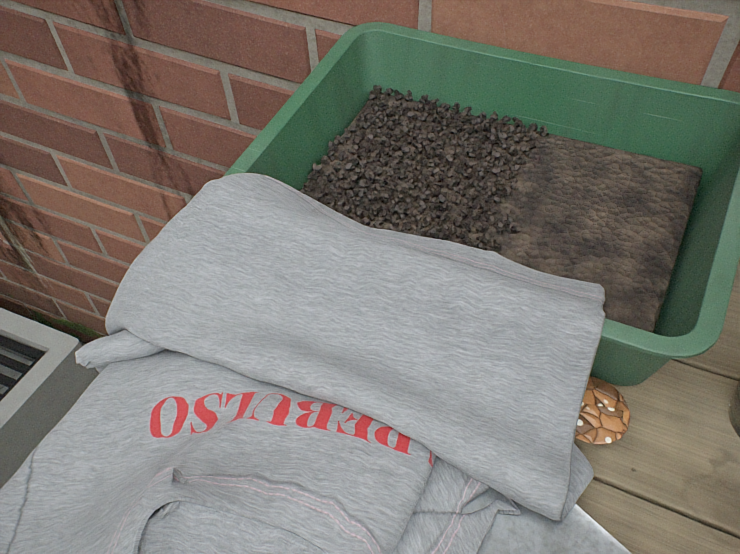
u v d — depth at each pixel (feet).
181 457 1.226
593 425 1.351
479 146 1.793
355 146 1.799
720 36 1.682
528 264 1.564
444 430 1.249
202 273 1.505
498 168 1.724
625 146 1.803
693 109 1.683
